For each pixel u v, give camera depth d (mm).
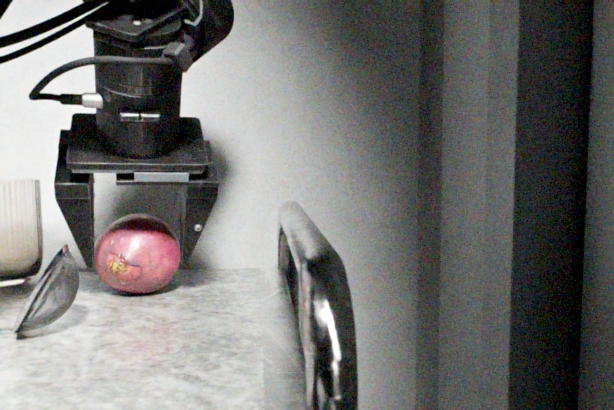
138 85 411
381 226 722
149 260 502
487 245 554
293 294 649
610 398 459
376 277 727
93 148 448
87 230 475
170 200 695
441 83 692
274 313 480
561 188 500
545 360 513
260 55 689
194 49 459
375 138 711
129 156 444
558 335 512
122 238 500
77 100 421
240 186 701
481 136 575
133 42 389
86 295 530
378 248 724
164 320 452
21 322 397
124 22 391
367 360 736
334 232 717
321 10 691
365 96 705
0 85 665
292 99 697
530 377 513
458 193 643
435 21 695
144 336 414
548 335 511
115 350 385
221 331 424
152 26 395
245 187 702
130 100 417
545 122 493
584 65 491
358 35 697
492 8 534
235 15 682
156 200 693
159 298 518
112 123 430
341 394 272
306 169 706
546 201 500
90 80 674
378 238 723
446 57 676
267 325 448
